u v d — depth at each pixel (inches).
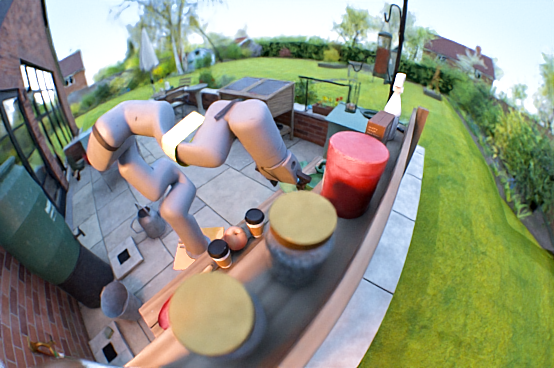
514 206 68.12
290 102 96.23
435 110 231.57
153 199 20.18
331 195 11.92
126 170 17.18
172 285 20.03
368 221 12.28
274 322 7.72
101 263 43.26
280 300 8.57
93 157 12.22
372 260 37.44
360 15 560.89
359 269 6.17
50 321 15.65
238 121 11.48
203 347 3.61
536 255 41.01
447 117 213.10
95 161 12.59
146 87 382.07
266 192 79.77
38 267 17.44
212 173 89.32
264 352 6.59
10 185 11.04
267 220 28.55
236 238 22.99
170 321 4.00
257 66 452.11
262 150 13.62
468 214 72.70
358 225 12.06
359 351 23.69
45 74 75.63
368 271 35.58
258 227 24.08
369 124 13.85
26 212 15.50
